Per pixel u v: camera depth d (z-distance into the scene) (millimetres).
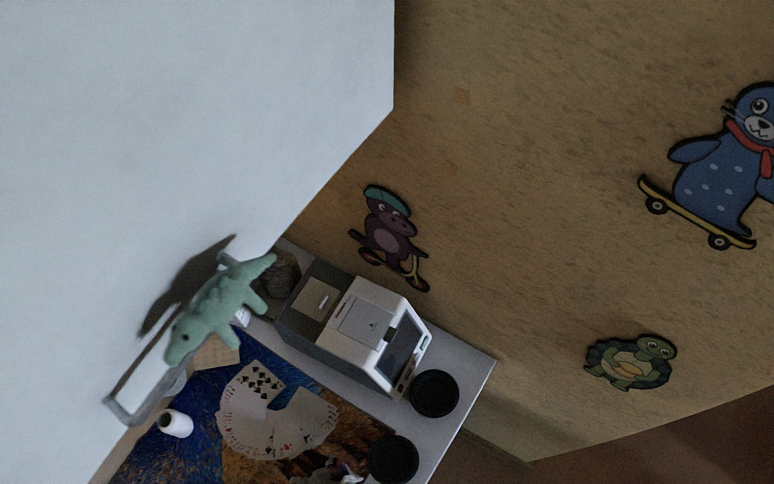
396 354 782
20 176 147
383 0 323
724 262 379
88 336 222
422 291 822
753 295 382
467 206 560
